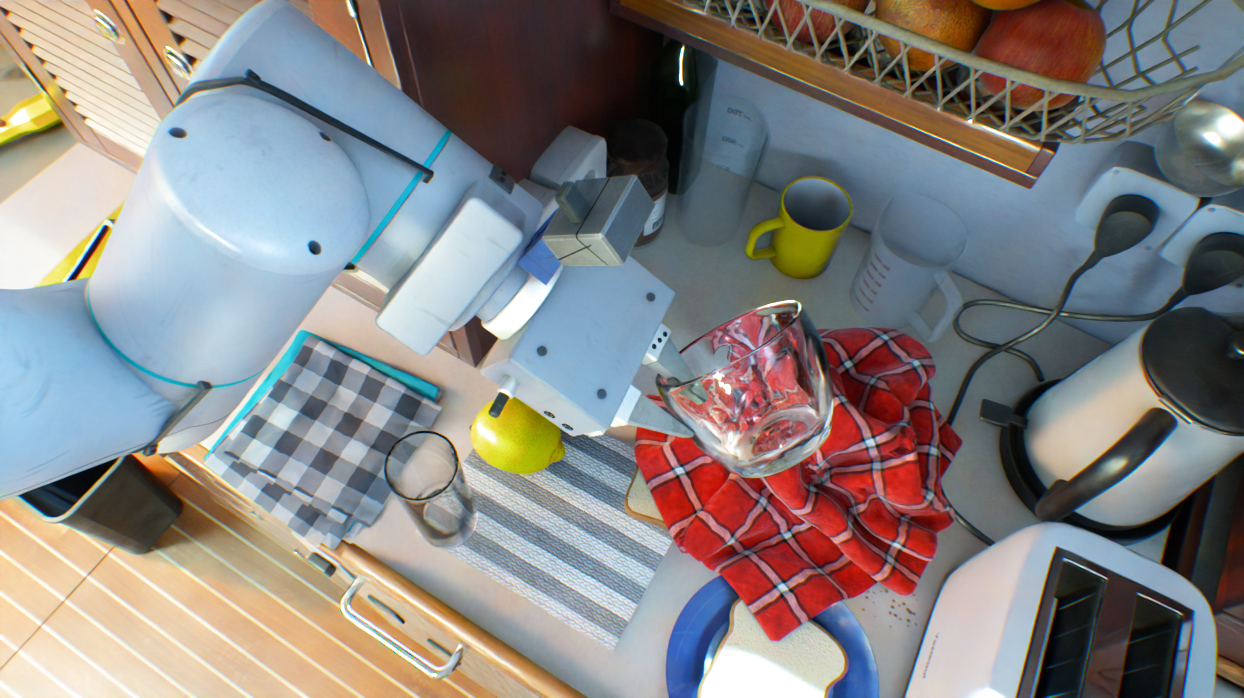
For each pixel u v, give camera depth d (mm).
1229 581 763
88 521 1498
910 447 782
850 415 774
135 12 694
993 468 872
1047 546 647
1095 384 752
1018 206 880
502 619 785
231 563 1699
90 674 1588
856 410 779
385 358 923
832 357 860
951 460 866
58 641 1617
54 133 1132
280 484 837
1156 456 713
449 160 461
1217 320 708
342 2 525
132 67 787
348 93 436
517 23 660
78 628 1630
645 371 922
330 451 853
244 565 1697
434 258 443
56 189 1033
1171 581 635
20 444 361
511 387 501
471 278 449
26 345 368
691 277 986
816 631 761
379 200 444
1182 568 823
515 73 694
